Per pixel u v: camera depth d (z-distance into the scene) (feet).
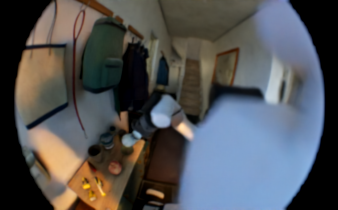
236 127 0.178
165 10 4.145
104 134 1.849
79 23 0.640
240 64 3.757
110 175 1.267
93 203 0.548
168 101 1.116
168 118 0.940
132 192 1.687
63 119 0.855
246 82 3.289
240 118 0.187
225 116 0.247
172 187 2.847
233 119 0.207
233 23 3.512
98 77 1.184
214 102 0.596
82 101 1.333
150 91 7.121
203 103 9.498
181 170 3.736
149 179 3.048
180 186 2.919
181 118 1.207
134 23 2.327
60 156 0.643
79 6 0.404
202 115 9.009
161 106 1.020
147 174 3.259
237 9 2.145
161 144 5.274
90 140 1.607
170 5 3.523
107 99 2.243
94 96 1.694
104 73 1.208
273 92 1.993
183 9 3.782
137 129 1.351
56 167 0.459
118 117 3.021
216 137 0.214
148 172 3.369
